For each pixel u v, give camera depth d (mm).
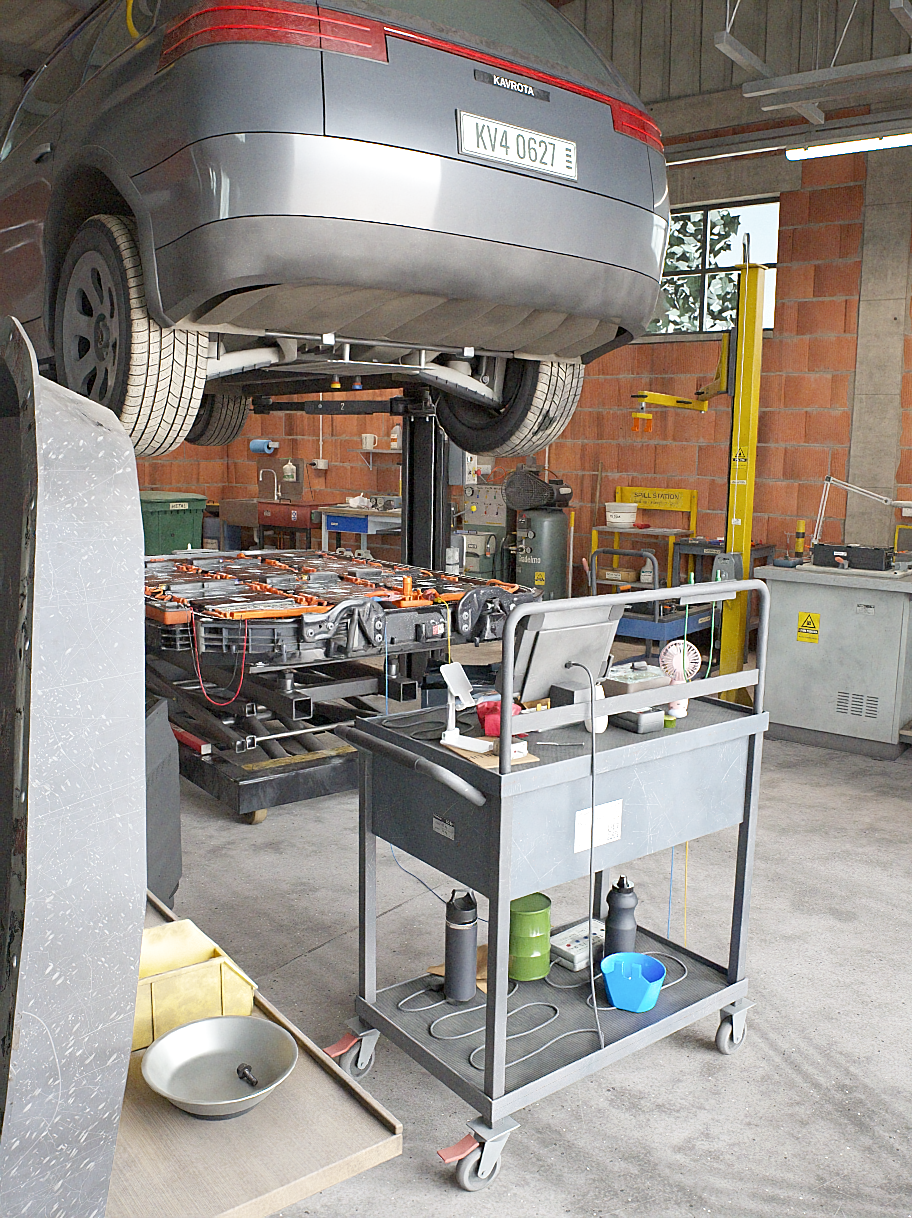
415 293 3092
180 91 2694
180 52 2719
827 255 6874
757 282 5244
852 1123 2196
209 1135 865
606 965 2386
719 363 5673
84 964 483
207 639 3311
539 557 7975
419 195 2849
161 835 2751
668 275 7722
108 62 3159
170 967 1102
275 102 2623
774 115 6954
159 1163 827
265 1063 948
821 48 6820
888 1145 2121
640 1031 2202
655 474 7851
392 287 2984
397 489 9444
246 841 3755
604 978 2325
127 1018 501
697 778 2238
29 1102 463
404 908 3237
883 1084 2337
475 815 1957
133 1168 820
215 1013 1030
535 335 3661
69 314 3469
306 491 10166
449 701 2071
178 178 2790
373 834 2265
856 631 4893
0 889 696
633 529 7622
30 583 486
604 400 8043
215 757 4063
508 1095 1973
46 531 522
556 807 1978
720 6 7203
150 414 3179
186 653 3404
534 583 8015
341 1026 2561
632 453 7947
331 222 2747
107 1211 770
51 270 3584
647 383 7802
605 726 2185
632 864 3613
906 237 6533
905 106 6434
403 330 3413
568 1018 2278
